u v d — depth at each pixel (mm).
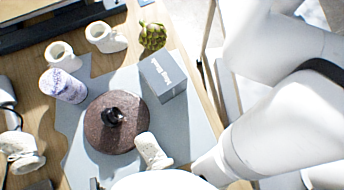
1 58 669
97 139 541
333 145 124
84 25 684
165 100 557
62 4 570
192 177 186
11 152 494
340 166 423
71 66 600
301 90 138
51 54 562
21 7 555
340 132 123
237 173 235
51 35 668
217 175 251
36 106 609
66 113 593
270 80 195
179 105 581
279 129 148
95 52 654
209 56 1259
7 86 597
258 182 528
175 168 531
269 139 160
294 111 135
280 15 183
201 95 588
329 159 136
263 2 162
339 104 133
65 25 653
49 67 647
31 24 704
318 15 665
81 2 671
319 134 126
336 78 146
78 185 531
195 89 595
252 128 179
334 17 1537
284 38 172
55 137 576
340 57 168
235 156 213
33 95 621
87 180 533
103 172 537
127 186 198
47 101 612
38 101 613
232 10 691
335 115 128
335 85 144
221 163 244
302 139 134
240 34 180
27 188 530
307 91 137
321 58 160
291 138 141
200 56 1334
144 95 597
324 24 654
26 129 589
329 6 1569
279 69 181
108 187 525
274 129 152
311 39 172
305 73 150
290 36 172
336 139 123
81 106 598
